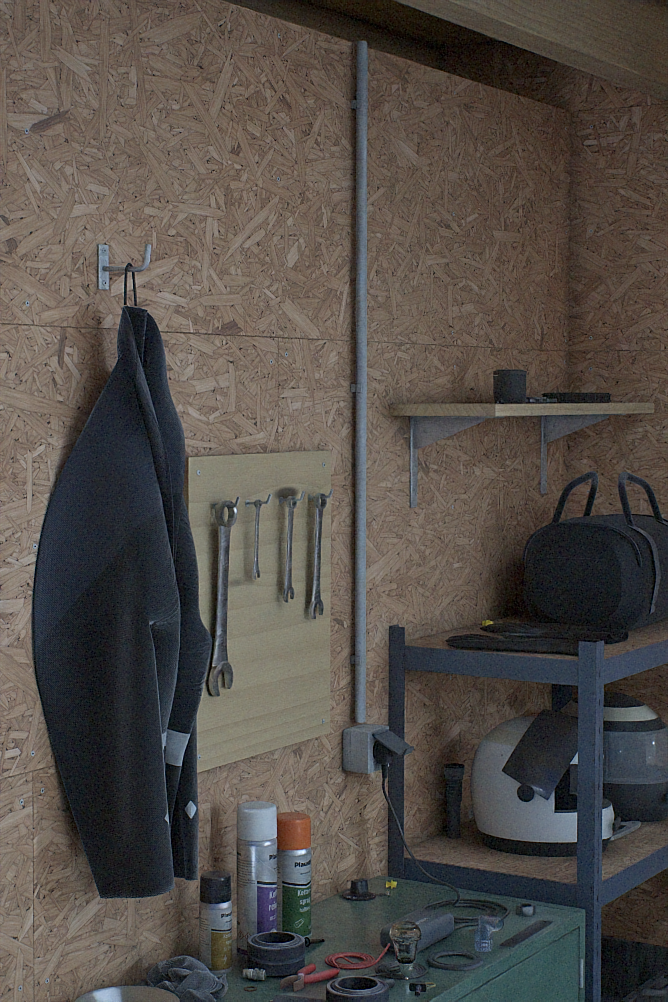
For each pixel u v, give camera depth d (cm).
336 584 323.1
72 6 257.1
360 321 323.3
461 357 360.8
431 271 349.2
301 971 278.0
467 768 369.1
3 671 249.3
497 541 377.2
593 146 398.8
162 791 256.0
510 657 326.8
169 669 258.4
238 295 294.2
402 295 339.9
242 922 288.9
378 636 336.5
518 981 294.9
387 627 339.2
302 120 308.7
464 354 361.9
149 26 272.2
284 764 310.6
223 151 289.4
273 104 301.0
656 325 393.2
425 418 343.0
